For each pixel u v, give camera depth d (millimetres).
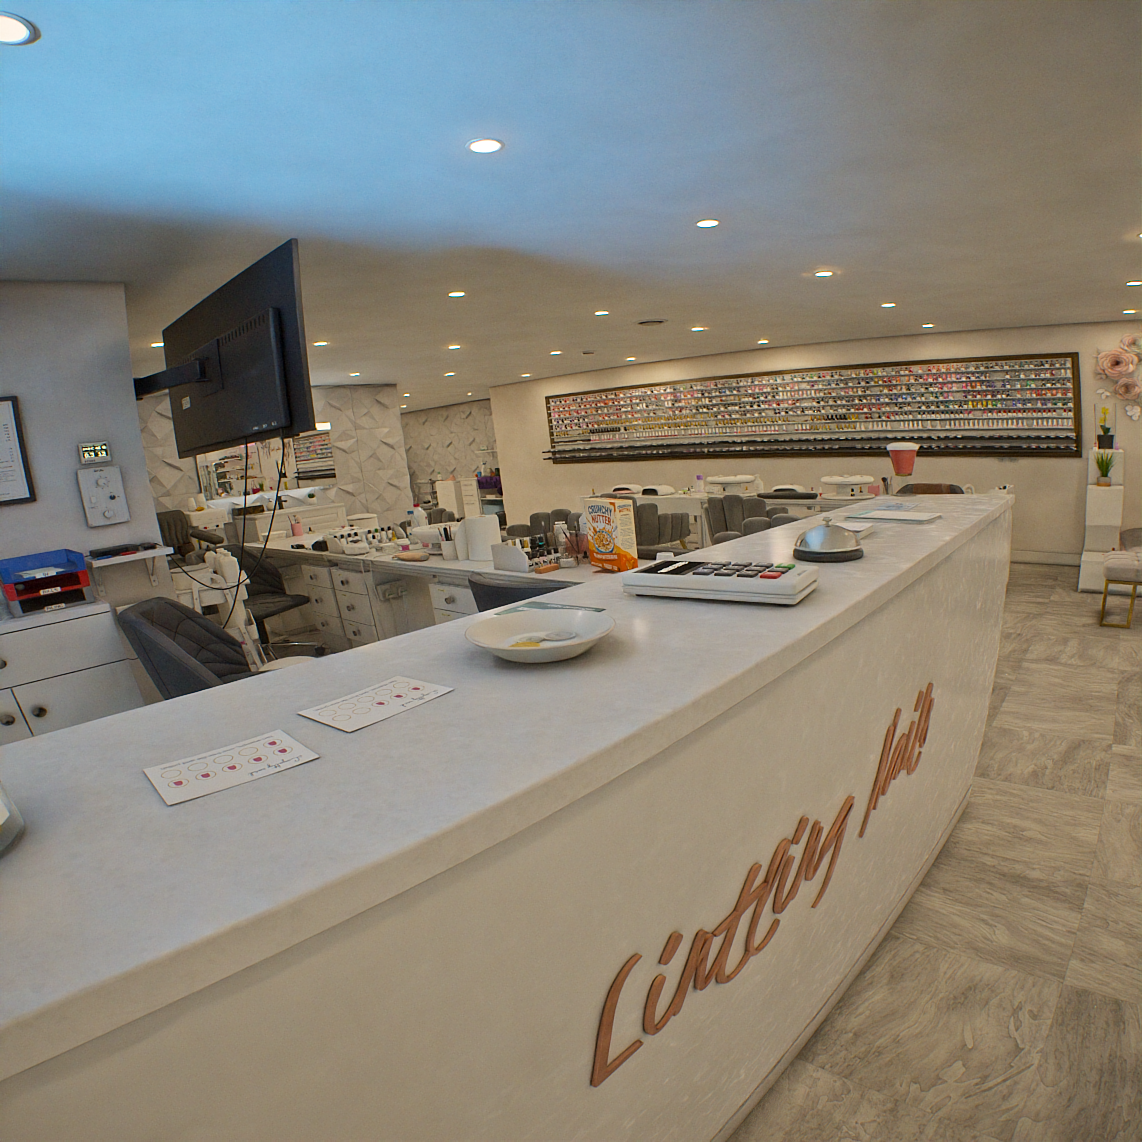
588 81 1047
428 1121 276
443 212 1782
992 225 1934
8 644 1537
